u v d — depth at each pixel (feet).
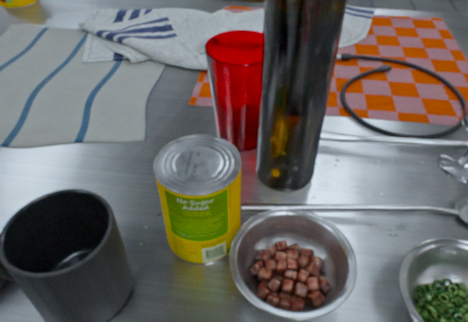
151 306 1.145
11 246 0.997
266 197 1.460
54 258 1.198
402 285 1.044
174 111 1.853
